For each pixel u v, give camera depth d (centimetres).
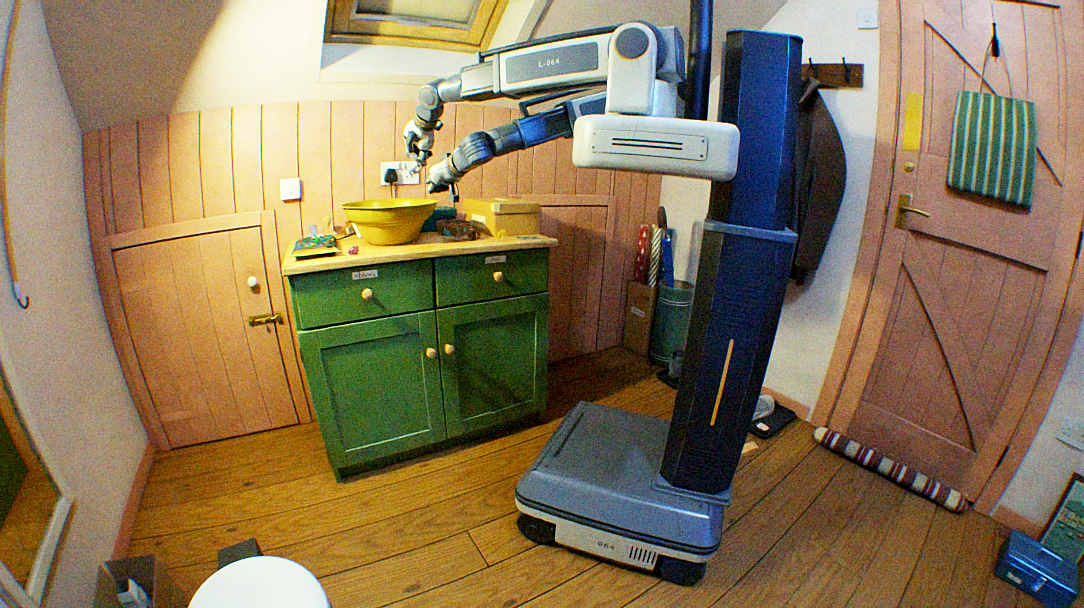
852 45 120.0
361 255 103.1
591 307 218.4
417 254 110.1
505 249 126.4
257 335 124.4
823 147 132.0
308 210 125.3
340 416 111.2
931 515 103.4
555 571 97.0
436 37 130.4
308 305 96.5
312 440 135.7
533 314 143.0
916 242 120.6
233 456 116.9
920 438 123.5
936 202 109.7
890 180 123.1
